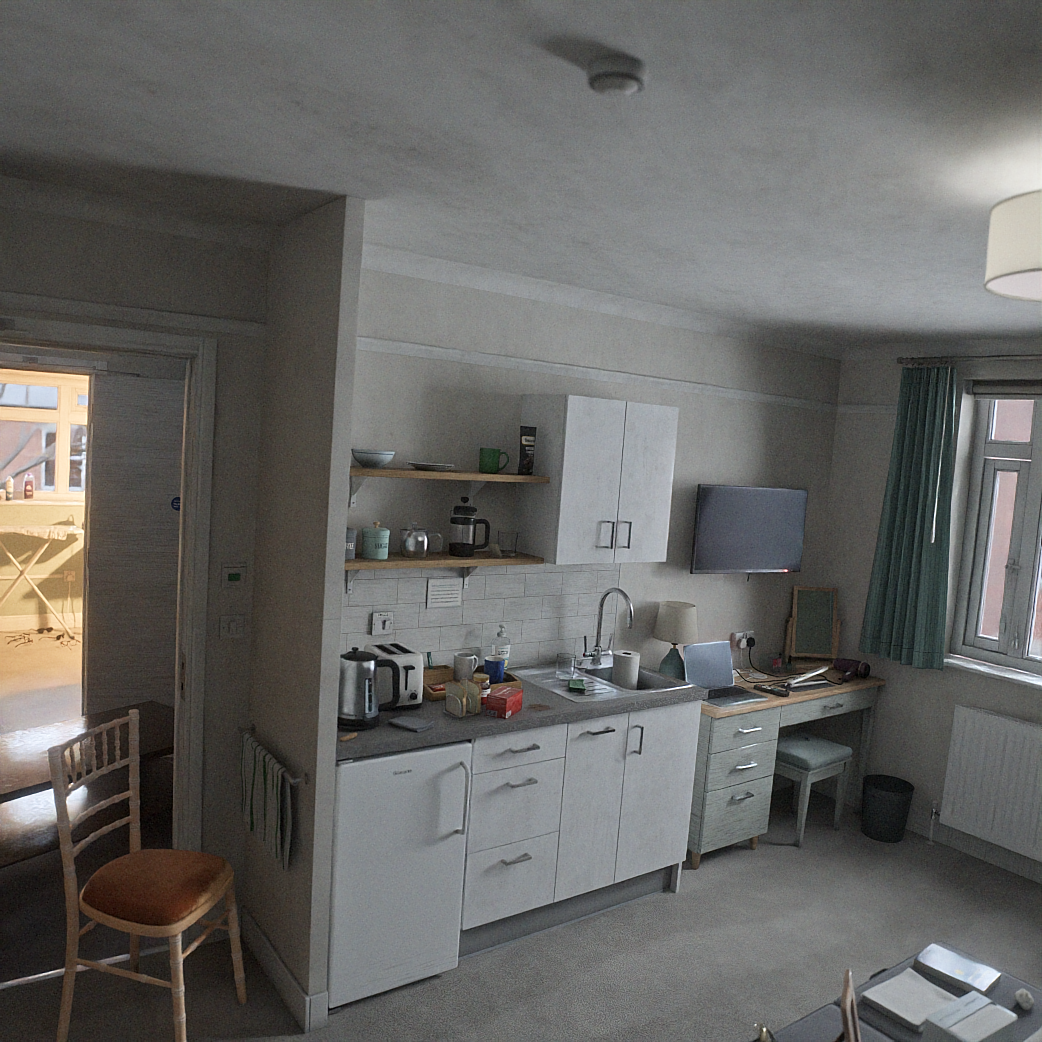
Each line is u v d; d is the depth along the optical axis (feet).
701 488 13.304
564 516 11.087
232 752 9.908
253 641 9.822
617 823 11.006
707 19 4.164
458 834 9.491
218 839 9.918
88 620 14.556
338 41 4.692
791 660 15.529
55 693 18.374
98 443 14.329
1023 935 11.185
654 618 13.637
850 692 14.251
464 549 10.793
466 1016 8.999
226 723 9.831
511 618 11.983
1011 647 13.626
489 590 11.716
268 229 9.310
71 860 7.862
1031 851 12.522
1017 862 12.983
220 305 9.272
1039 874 12.707
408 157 6.673
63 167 7.406
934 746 14.194
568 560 11.207
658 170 6.565
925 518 13.812
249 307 9.457
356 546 10.536
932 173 6.077
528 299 11.582
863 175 6.267
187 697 9.487
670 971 10.057
